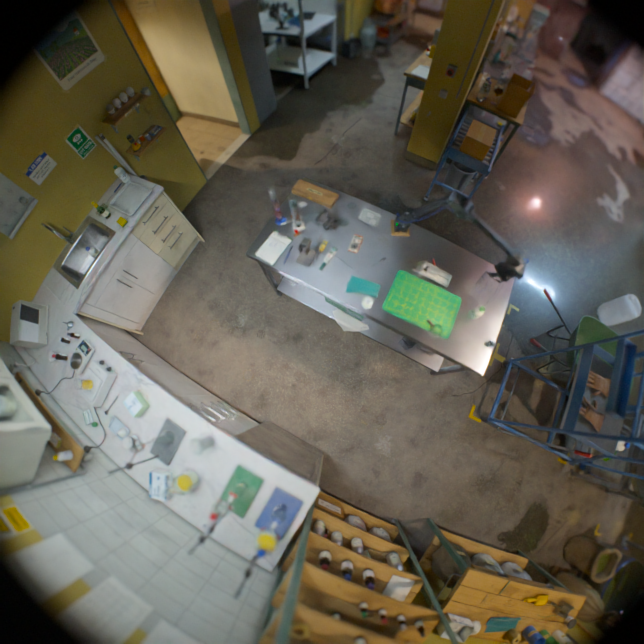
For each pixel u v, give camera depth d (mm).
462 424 2206
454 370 1811
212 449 1324
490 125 2172
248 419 2016
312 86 3342
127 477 1241
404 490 2070
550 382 2103
